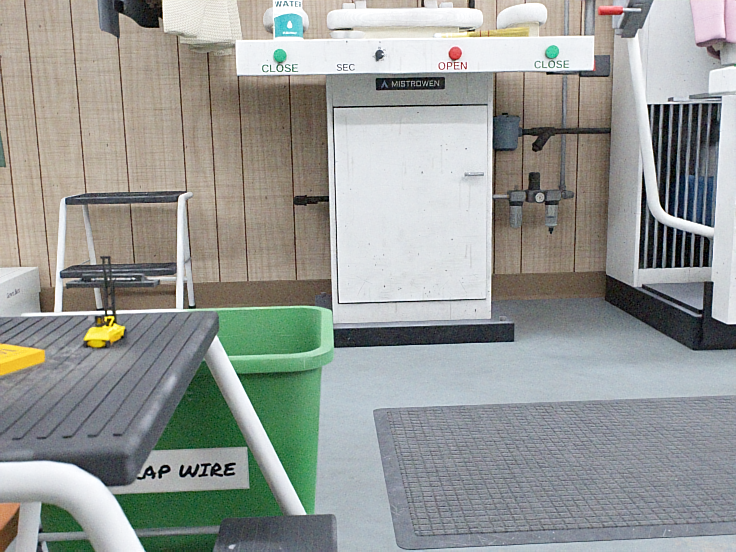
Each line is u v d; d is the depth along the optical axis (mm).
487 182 2289
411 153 2247
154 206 2787
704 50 2475
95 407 481
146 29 2680
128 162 2755
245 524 786
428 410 1729
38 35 2663
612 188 2763
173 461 842
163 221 2798
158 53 2696
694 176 2637
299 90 2745
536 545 1159
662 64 2476
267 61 2025
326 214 2828
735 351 2171
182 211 2503
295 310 1050
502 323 2305
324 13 2705
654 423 1625
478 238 2302
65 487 399
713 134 2529
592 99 2810
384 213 2273
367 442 1568
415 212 2278
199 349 644
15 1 2640
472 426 1627
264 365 808
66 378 547
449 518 1235
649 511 1245
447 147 2250
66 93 2702
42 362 579
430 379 1971
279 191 2803
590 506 1266
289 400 833
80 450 420
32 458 417
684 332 2234
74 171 2750
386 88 2224
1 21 2649
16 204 2758
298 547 740
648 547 1148
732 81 1878
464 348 2256
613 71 2722
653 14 2447
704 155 2623
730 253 2044
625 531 1188
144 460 445
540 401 1791
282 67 2029
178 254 2470
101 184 2763
